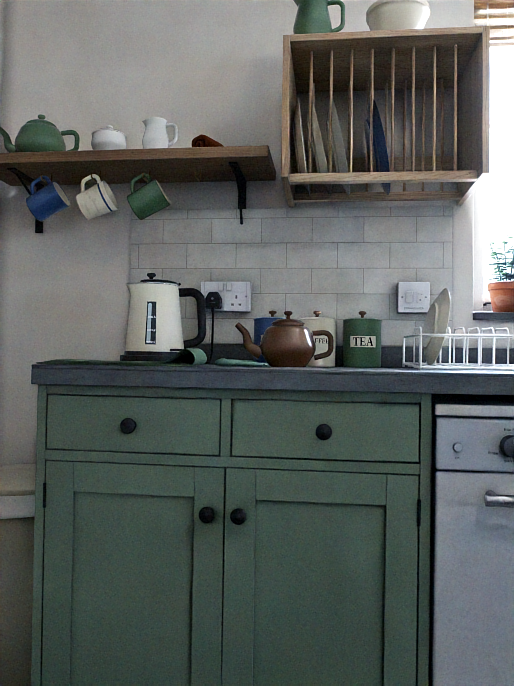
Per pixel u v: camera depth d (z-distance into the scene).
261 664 1.183
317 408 1.175
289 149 1.538
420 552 1.143
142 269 1.840
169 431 1.210
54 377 1.215
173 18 1.858
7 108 1.918
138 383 1.194
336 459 1.169
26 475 1.575
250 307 1.782
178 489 1.205
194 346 1.634
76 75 1.892
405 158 1.693
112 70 1.878
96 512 1.232
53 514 1.235
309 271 1.777
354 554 1.166
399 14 1.504
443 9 1.758
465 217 1.734
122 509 1.226
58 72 1.900
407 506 1.149
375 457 1.159
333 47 1.531
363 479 1.161
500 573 1.112
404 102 1.697
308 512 1.180
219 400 1.199
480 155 1.458
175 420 1.209
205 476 1.198
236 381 1.170
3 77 1.923
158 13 1.865
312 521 1.178
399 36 1.473
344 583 1.167
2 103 1.920
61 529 1.232
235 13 1.835
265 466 1.183
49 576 1.232
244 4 1.832
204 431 1.201
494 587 1.113
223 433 1.195
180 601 1.206
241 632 1.181
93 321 1.863
